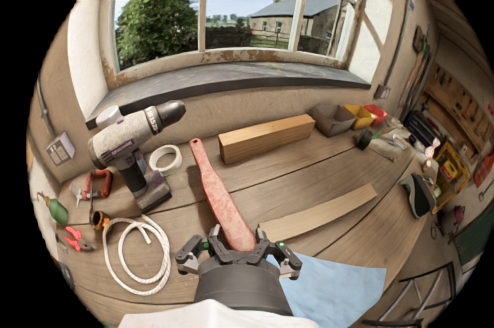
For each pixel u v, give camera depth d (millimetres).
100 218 168
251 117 492
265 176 383
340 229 294
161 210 274
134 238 205
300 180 385
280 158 432
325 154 466
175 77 360
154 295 131
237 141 359
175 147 381
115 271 124
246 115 477
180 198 304
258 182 368
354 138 556
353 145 522
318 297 173
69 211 131
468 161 679
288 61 604
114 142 150
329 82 506
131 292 108
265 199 337
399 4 277
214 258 123
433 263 590
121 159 177
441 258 567
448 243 665
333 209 308
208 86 340
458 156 746
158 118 203
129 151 181
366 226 297
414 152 573
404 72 744
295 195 352
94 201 214
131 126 169
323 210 306
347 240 273
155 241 219
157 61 367
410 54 616
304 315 146
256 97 446
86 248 102
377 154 505
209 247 159
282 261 149
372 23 462
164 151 382
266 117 521
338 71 652
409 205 338
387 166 463
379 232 282
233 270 86
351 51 671
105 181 250
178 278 179
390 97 892
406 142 629
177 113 227
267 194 347
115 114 199
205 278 80
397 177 427
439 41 638
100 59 213
